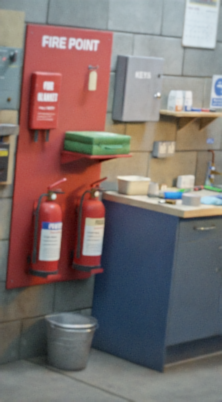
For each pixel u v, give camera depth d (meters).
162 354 5.762
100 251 5.820
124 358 5.955
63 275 5.879
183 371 5.838
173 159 6.423
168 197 5.909
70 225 5.853
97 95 5.834
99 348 6.085
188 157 6.523
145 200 5.820
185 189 6.411
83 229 5.761
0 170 5.358
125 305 5.931
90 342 5.713
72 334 5.611
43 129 5.585
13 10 5.318
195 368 5.913
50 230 5.520
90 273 6.036
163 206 5.709
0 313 5.605
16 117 5.456
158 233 5.742
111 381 5.555
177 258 5.701
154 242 5.764
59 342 5.636
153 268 5.778
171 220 5.676
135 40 6.004
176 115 6.124
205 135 6.608
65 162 5.682
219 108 6.666
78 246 5.760
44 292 5.817
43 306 5.829
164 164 6.370
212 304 6.002
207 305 5.969
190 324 5.884
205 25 6.420
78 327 5.598
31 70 5.453
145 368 5.831
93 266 5.791
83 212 5.752
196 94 6.478
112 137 5.647
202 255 5.856
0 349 5.649
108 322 6.027
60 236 5.590
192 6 6.303
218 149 6.735
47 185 5.675
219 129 6.700
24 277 5.666
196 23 6.356
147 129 6.205
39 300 5.799
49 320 5.783
